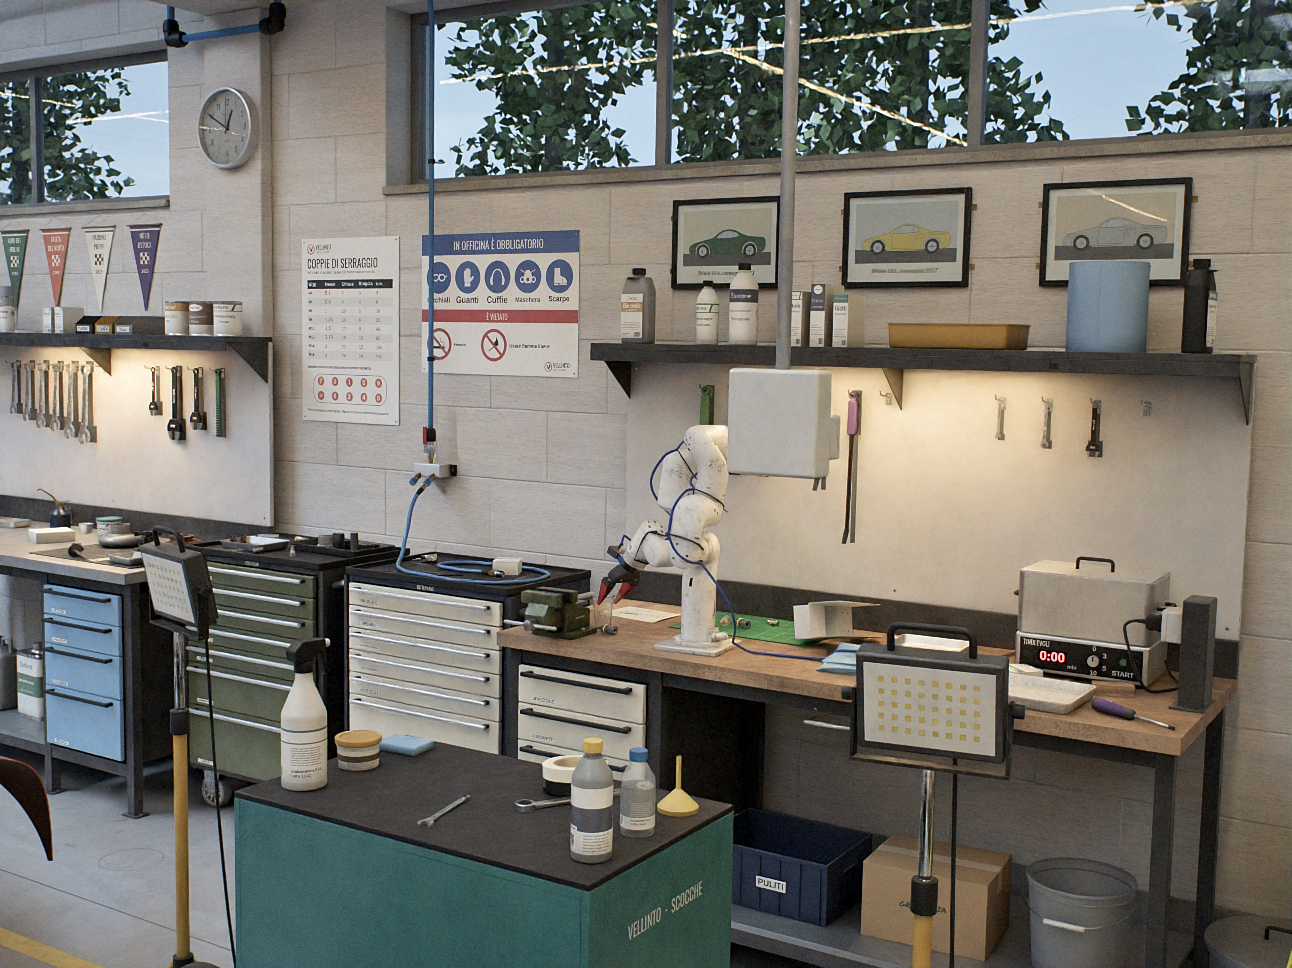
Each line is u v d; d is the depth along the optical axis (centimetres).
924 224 410.5
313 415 547.9
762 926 375.6
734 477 440.5
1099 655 355.8
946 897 359.6
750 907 387.3
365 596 464.1
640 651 385.9
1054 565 372.8
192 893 441.1
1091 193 384.6
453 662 445.9
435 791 262.9
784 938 370.3
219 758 508.1
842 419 419.6
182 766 298.1
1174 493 370.7
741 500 439.8
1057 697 341.8
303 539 527.8
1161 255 376.1
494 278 496.1
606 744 393.2
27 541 569.0
